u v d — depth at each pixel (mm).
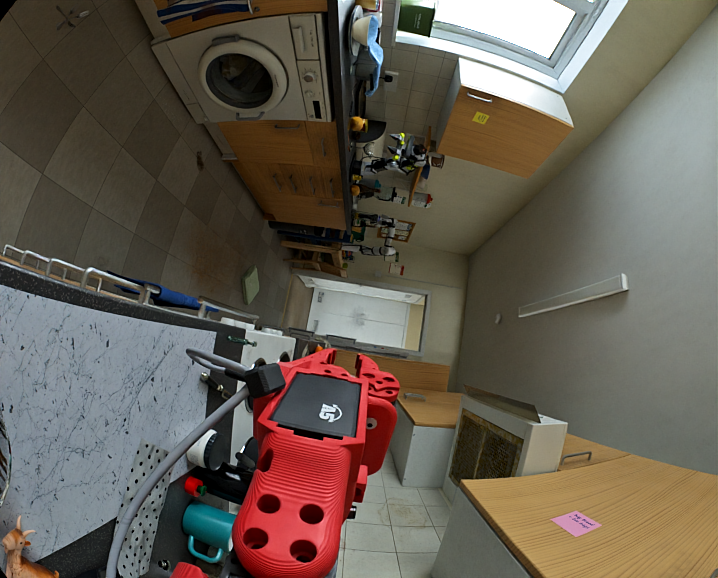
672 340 736
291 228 2693
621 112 1002
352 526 674
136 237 979
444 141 1497
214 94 921
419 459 1046
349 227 2371
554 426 566
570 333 1574
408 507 836
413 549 572
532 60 1076
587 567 157
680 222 709
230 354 502
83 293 154
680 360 665
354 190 1840
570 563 179
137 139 795
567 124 1063
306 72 861
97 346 174
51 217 467
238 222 2040
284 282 3609
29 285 91
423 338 3757
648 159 872
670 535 123
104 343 184
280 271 3365
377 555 535
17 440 57
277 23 619
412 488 1006
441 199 2701
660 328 825
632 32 470
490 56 1118
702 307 577
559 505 353
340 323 5551
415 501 888
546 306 1827
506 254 2789
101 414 170
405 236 3756
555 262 1868
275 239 2981
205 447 340
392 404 121
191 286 1546
